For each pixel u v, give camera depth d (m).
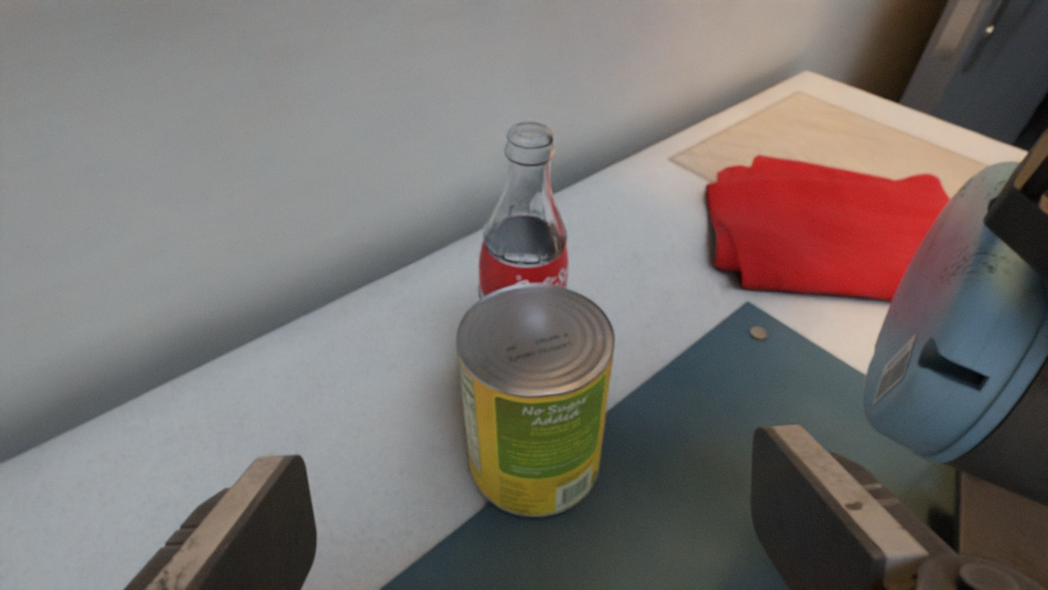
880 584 0.072
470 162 0.494
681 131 0.696
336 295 0.474
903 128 0.678
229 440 0.359
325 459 0.352
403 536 0.321
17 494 0.330
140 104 0.312
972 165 0.623
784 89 0.741
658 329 0.438
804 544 0.090
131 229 0.342
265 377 0.394
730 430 0.374
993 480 0.168
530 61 0.478
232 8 0.316
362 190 0.436
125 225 0.339
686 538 0.323
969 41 0.750
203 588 0.074
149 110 0.316
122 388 0.392
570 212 0.539
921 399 0.158
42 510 0.324
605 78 0.552
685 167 0.600
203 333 0.411
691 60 0.631
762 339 0.430
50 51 0.276
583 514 0.331
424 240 0.507
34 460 0.345
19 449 0.368
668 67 0.610
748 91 0.753
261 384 0.389
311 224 0.422
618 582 0.305
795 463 0.092
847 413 0.386
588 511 0.332
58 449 0.351
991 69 0.917
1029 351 0.141
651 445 0.364
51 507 0.325
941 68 0.784
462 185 0.502
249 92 0.345
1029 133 2.622
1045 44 1.108
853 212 0.523
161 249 0.360
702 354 0.418
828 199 0.533
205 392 0.383
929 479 0.354
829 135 0.658
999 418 0.148
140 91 0.308
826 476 0.088
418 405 0.382
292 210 0.406
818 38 0.806
